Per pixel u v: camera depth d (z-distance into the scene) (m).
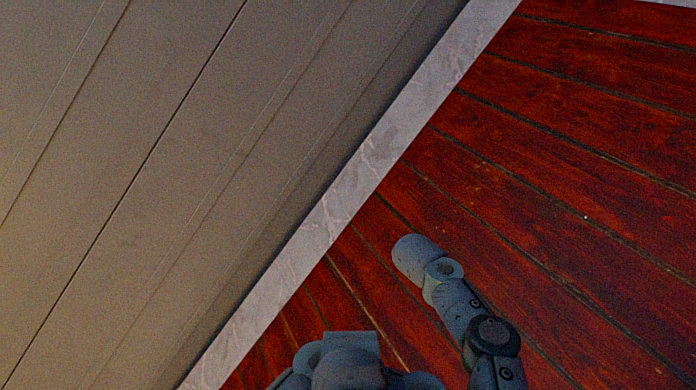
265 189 0.695
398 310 0.496
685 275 0.325
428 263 0.136
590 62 0.446
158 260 0.660
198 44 0.520
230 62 0.553
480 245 0.454
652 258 0.344
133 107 0.519
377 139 0.640
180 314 0.745
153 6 0.473
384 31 0.652
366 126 0.738
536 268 0.405
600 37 0.448
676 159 0.358
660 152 0.368
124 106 0.513
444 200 0.510
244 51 0.554
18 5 0.412
